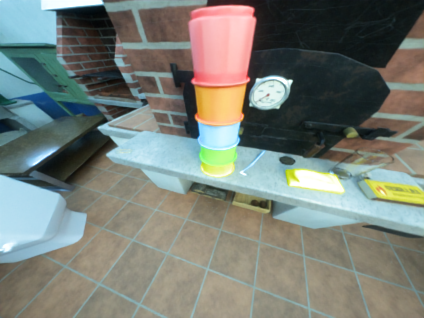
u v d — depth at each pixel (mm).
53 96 1679
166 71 331
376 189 309
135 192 1291
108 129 619
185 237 987
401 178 359
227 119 205
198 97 189
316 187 322
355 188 335
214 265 861
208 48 133
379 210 291
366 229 1021
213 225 1051
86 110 2469
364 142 339
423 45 192
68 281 808
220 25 117
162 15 245
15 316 705
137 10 249
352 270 837
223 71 148
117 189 1320
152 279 812
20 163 1040
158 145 484
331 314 702
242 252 914
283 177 364
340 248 927
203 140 262
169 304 733
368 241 959
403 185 317
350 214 305
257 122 370
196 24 123
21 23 1434
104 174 1474
